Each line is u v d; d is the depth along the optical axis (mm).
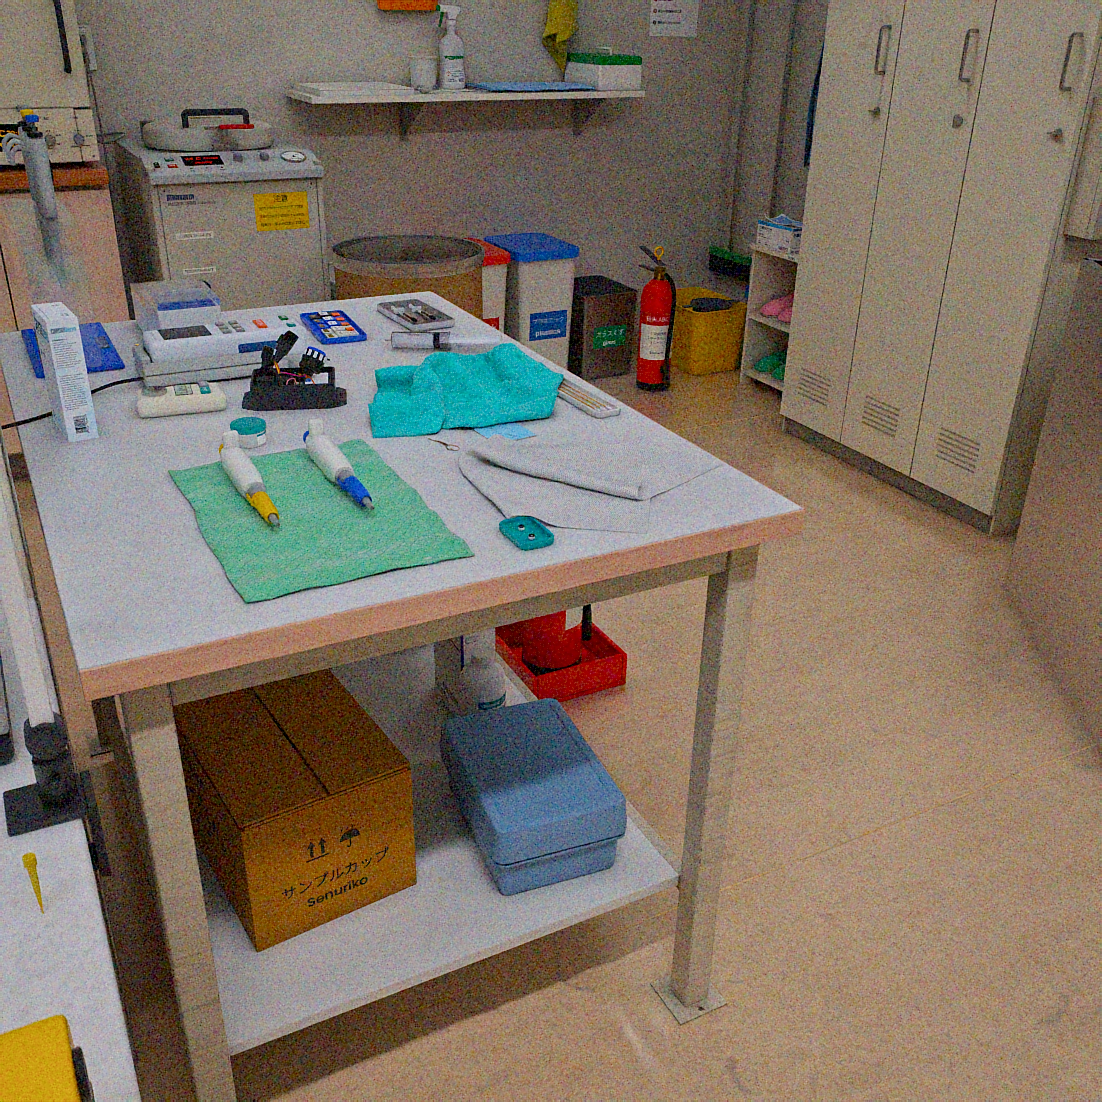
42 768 807
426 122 3801
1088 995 1597
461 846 1533
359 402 1498
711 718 1338
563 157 4089
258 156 3066
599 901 1444
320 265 3203
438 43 3711
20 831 805
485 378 1571
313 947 1365
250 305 3157
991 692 2298
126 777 1683
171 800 1023
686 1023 1538
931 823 1925
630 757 2076
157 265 3054
